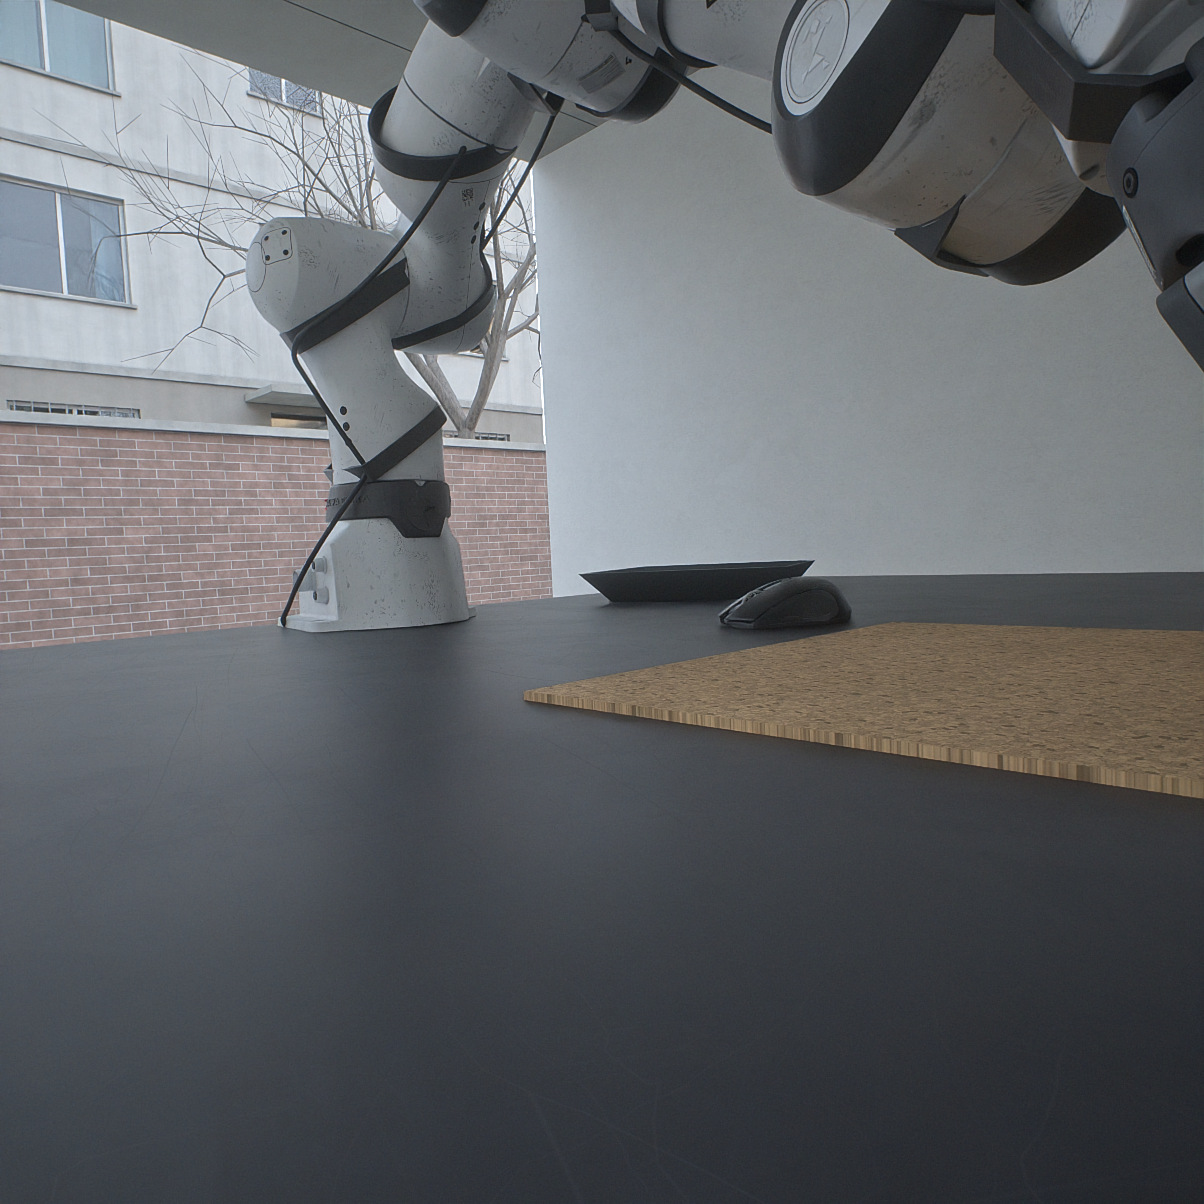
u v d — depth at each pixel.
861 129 0.326
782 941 0.145
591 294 4.300
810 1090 0.106
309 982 0.139
